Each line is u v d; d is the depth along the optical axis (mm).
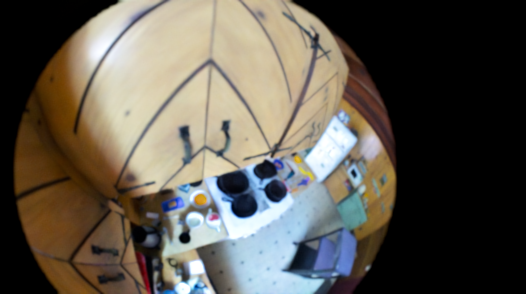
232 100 229
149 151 263
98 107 131
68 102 81
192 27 83
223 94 211
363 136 821
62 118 99
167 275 585
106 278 133
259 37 105
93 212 226
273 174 1117
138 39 73
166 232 784
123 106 157
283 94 242
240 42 118
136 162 271
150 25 58
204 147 326
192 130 262
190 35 96
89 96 105
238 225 834
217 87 195
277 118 317
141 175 314
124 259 271
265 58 150
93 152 190
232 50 133
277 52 135
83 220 171
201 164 375
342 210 1537
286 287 929
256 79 195
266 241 1509
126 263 269
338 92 250
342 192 1567
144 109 181
